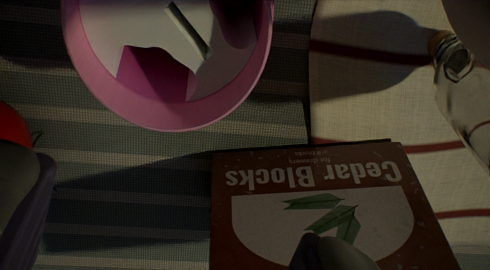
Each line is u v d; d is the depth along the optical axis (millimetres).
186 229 297
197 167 276
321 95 256
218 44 191
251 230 223
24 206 54
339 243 72
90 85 175
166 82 214
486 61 124
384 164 256
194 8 183
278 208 234
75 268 307
